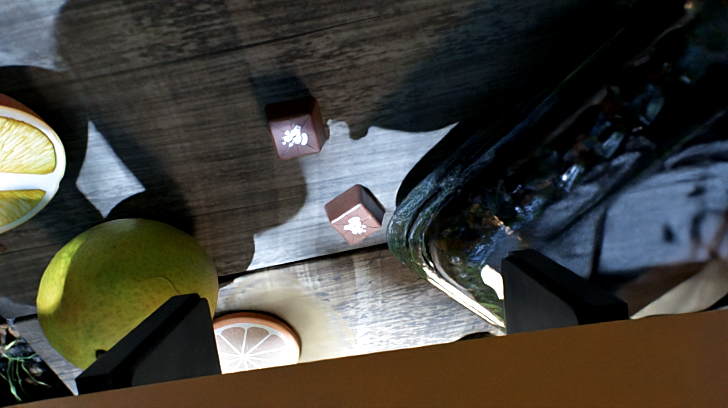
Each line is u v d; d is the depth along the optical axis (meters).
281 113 0.218
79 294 0.192
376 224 0.253
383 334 0.330
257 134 0.235
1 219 0.212
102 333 0.193
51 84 0.210
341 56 0.219
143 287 0.199
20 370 1.416
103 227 0.215
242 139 0.236
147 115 0.223
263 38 0.210
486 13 0.216
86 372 0.067
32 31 0.198
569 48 0.229
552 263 0.091
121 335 0.195
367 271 0.295
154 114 0.223
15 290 0.270
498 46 0.225
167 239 0.218
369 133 0.242
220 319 0.295
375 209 0.258
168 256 0.211
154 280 0.202
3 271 0.262
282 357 0.318
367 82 0.227
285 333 0.305
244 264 0.280
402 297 0.312
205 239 0.266
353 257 0.288
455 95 0.236
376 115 0.237
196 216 0.257
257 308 0.300
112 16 0.198
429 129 0.245
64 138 0.225
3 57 0.202
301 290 0.298
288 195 0.257
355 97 0.230
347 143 0.244
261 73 0.219
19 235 0.251
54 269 0.201
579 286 0.077
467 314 0.328
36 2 0.192
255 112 0.229
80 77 0.210
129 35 0.203
